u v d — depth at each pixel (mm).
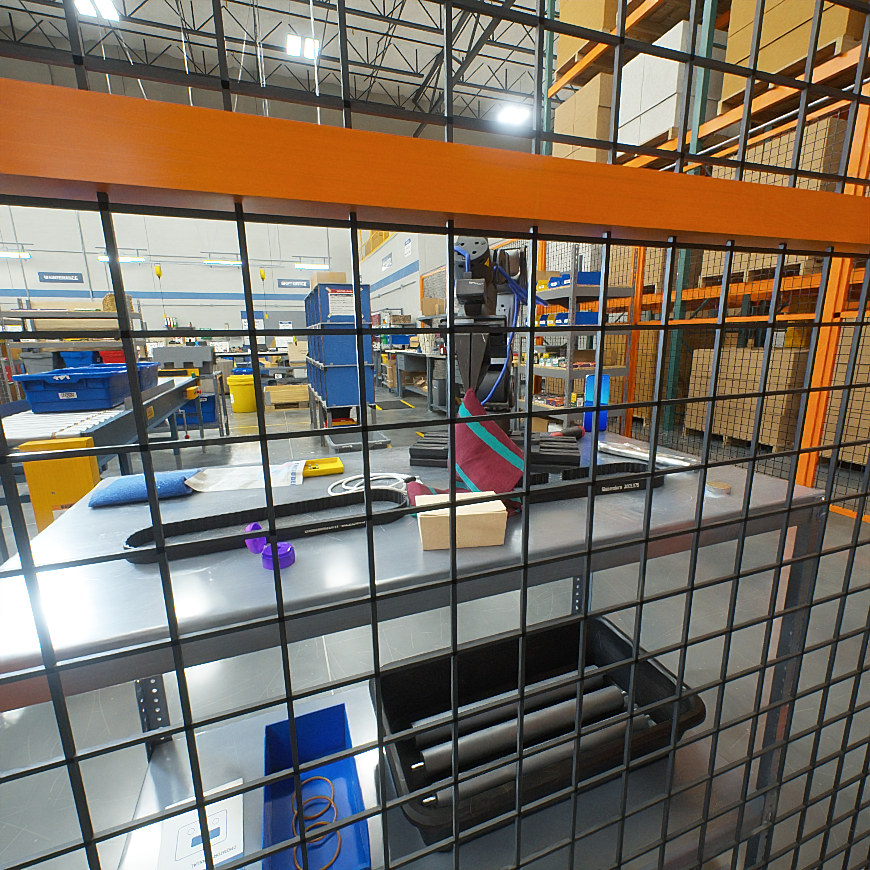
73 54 168
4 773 209
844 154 314
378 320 12890
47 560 559
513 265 890
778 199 282
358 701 1145
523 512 280
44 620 201
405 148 201
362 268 14660
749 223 278
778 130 2744
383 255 11934
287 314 13199
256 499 756
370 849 817
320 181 192
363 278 14653
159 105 168
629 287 3610
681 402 306
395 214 216
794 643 791
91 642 407
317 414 5758
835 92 298
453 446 253
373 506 715
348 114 202
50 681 206
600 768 882
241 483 840
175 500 759
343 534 615
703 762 971
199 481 840
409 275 9931
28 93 156
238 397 7157
